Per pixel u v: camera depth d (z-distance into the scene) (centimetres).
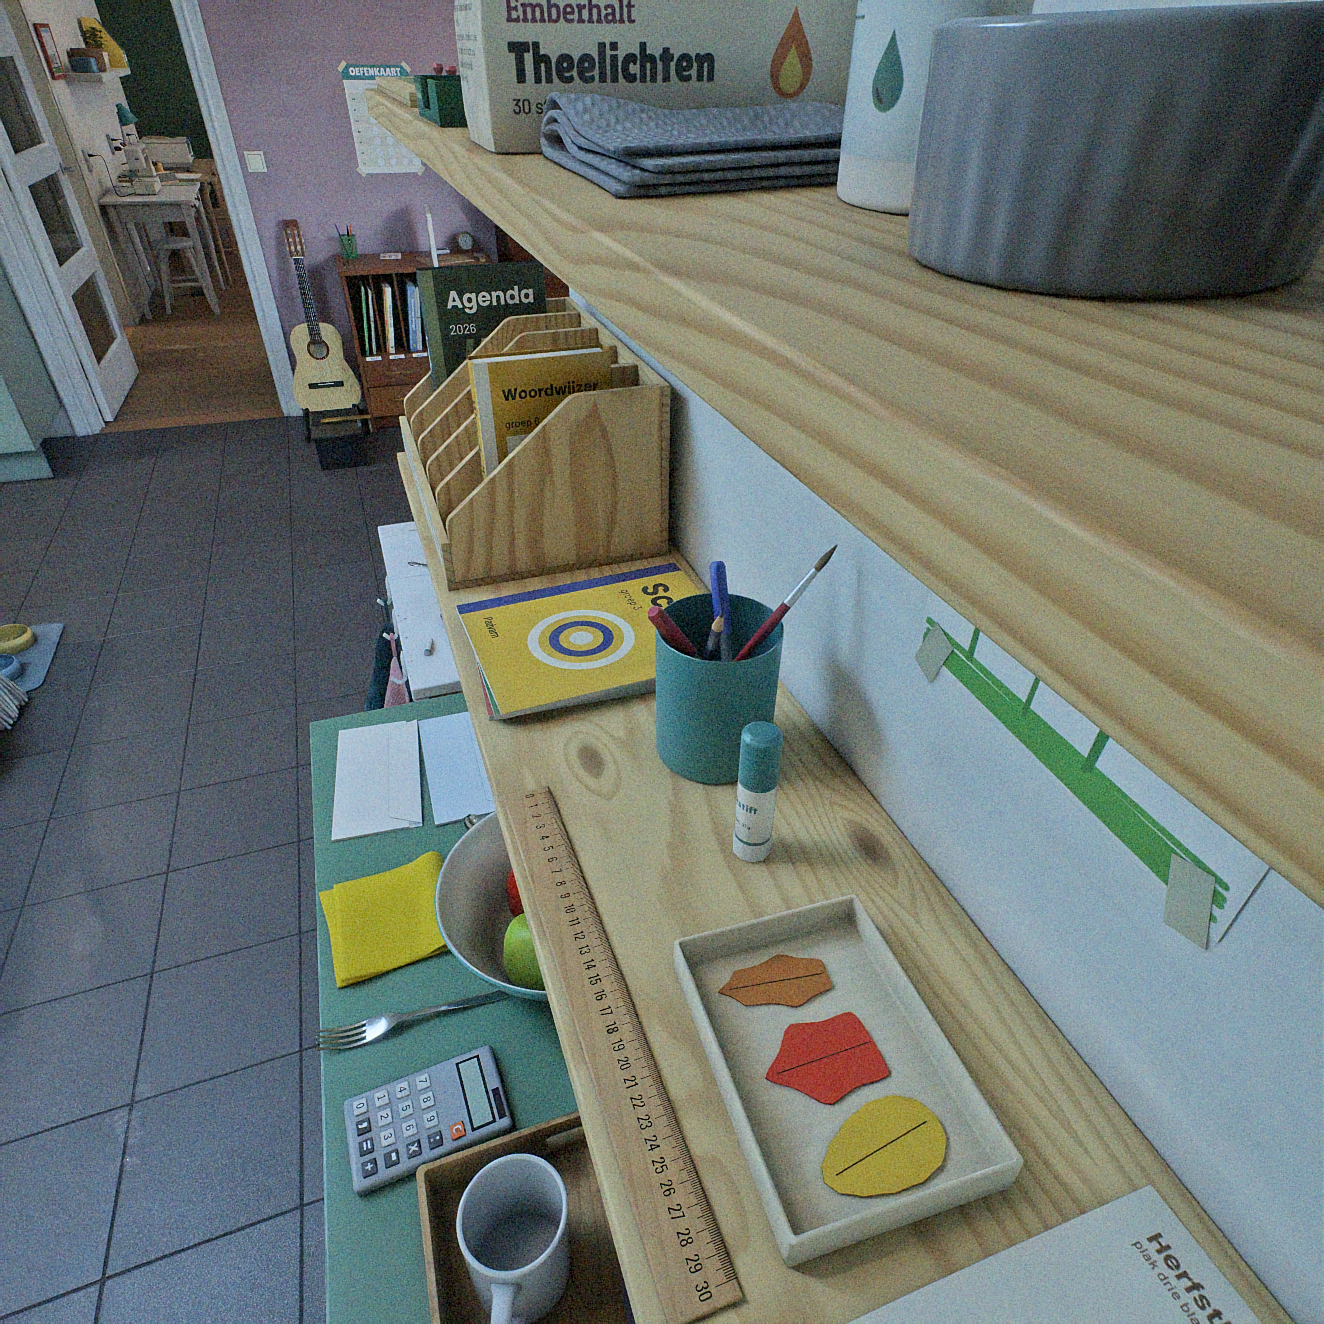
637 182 29.7
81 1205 155.2
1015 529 10.8
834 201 29.4
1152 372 14.2
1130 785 37.4
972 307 17.7
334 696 272.8
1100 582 9.7
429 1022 89.0
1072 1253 36.9
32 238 415.6
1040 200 17.5
